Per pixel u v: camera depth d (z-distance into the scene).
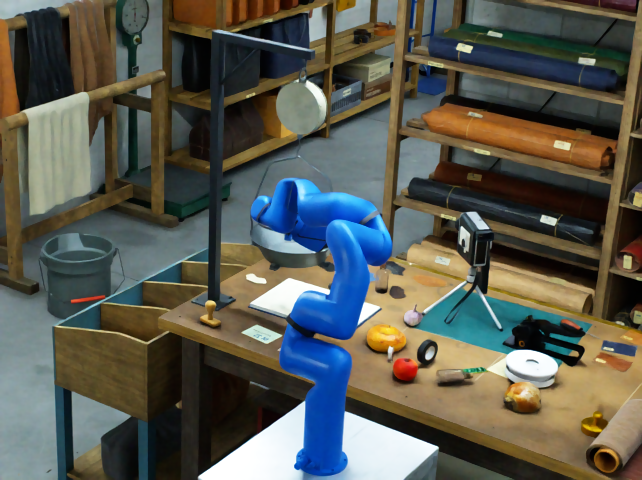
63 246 5.709
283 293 3.919
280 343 3.641
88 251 5.730
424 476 3.108
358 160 7.746
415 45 8.912
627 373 3.580
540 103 5.847
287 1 7.430
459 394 3.421
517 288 5.597
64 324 4.051
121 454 4.134
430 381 3.479
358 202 3.039
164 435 4.272
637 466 3.132
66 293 5.514
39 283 5.908
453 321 3.828
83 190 6.023
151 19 6.965
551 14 5.684
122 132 6.998
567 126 5.549
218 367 3.784
